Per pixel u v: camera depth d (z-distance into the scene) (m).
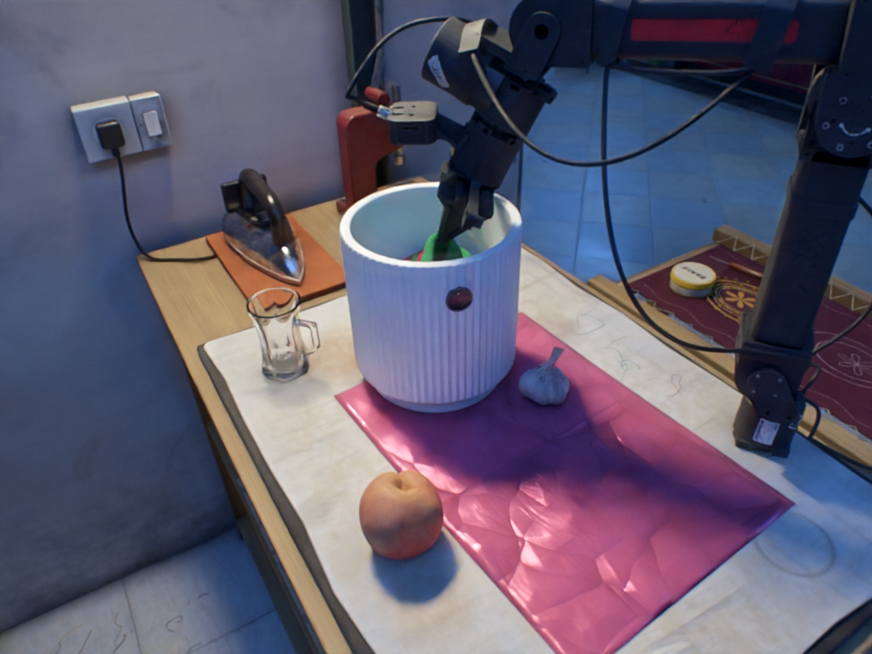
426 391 0.733
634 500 0.659
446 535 0.636
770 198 2.994
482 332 0.703
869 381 0.945
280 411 0.786
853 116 0.482
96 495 1.373
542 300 0.955
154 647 1.385
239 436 0.777
